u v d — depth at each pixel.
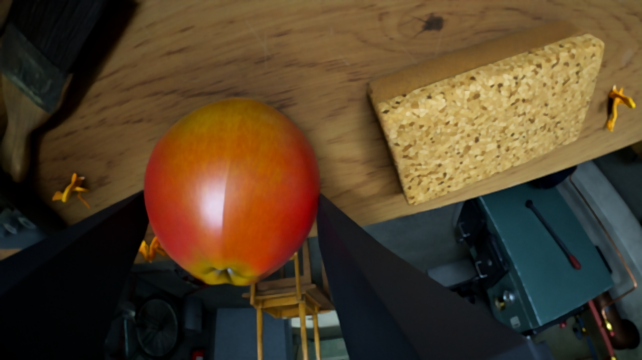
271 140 0.078
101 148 0.113
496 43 0.092
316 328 1.575
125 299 2.036
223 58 0.093
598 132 0.151
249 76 0.101
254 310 3.188
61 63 0.067
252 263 0.073
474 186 0.177
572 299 0.909
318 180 0.095
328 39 0.094
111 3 0.063
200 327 2.630
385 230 1.998
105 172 0.125
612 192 1.144
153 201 0.068
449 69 0.092
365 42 0.096
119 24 0.074
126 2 0.069
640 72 0.109
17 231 0.143
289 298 1.477
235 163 0.069
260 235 0.072
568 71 0.078
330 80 0.107
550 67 0.077
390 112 0.091
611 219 1.048
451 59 0.096
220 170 0.067
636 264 0.832
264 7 0.082
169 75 0.094
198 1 0.076
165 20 0.078
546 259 1.089
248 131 0.075
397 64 0.104
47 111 0.078
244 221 0.069
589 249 1.027
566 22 0.083
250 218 0.070
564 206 1.239
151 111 0.104
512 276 1.161
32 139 0.097
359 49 0.098
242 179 0.069
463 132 0.097
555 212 1.237
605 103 0.129
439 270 2.778
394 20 0.090
